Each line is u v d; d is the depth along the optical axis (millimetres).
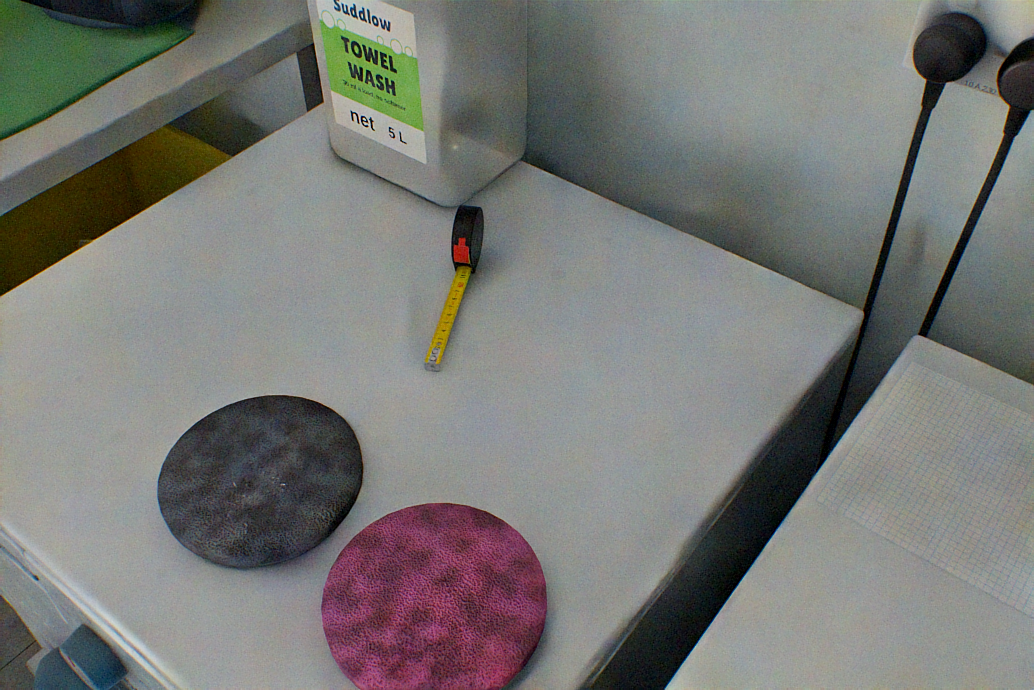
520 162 976
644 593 638
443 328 804
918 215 822
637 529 671
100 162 1458
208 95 1028
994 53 672
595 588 640
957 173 779
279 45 1075
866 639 611
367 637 591
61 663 847
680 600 723
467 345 798
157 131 1397
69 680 820
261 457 689
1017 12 648
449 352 793
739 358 782
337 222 914
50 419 750
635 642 664
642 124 953
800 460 874
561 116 1015
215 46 1049
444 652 583
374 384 770
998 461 706
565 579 645
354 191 947
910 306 879
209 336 811
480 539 638
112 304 840
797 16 788
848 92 798
